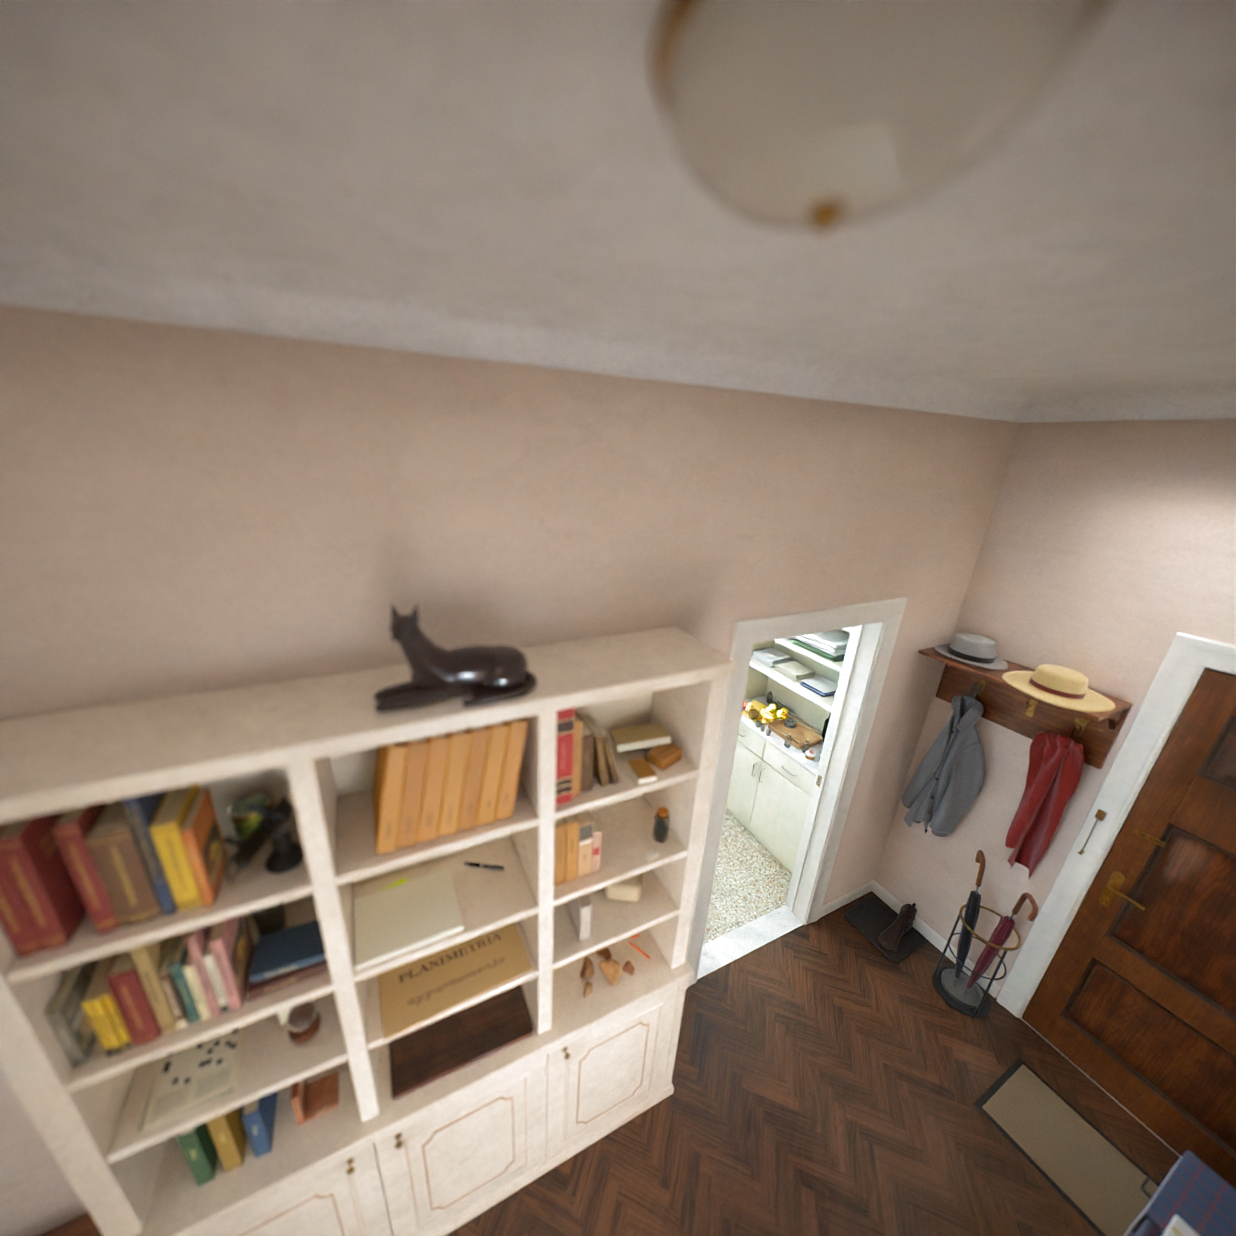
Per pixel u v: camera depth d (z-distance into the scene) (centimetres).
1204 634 187.2
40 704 107.5
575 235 74.6
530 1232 181.9
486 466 131.9
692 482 162.2
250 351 103.3
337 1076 157.0
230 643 119.4
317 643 128.1
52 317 89.8
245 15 37.8
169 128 52.5
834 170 36.9
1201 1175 158.5
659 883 194.4
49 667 106.0
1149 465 195.1
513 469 135.3
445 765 123.0
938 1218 189.7
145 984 108.7
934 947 295.6
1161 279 81.3
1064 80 40.5
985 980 272.3
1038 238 68.7
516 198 64.2
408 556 130.8
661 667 144.8
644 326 127.3
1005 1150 209.4
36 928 95.7
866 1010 260.1
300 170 59.7
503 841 174.5
